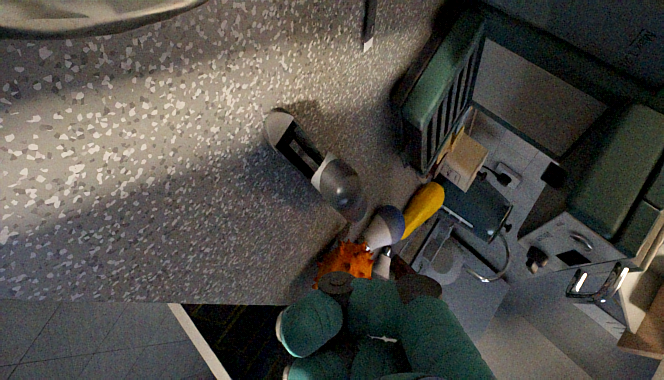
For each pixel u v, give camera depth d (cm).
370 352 11.1
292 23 20.4
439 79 36.4
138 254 19.4
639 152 29.7
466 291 213.5
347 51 26.9
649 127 30.0
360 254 45.3
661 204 28.4
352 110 32.8
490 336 271.0
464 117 65.2
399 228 57.4
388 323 10.6
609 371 200.7
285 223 33.0
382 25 29.5
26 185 13.0
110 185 15.9
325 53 24.6
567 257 37.9
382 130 42.4
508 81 42.1
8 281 14.2
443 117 43.5
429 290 10.7
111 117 14.4
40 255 14.8
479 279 135.4
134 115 15.2
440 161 68.7
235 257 28.4
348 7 24.2
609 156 30.3
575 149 40.9
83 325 135.4
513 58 38.4
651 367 147.0
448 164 80.2
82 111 13.4
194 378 241.6
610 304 129.9
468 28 36.8
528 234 41.8
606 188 29.8
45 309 118.1
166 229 20.3
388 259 81.9
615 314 133.4
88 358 146.6
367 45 28.2
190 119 17.8
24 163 12.6
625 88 31.6
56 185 13.9
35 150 12.7
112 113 14.3
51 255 15.2
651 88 30.6
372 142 41.6
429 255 172.9
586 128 38.4
